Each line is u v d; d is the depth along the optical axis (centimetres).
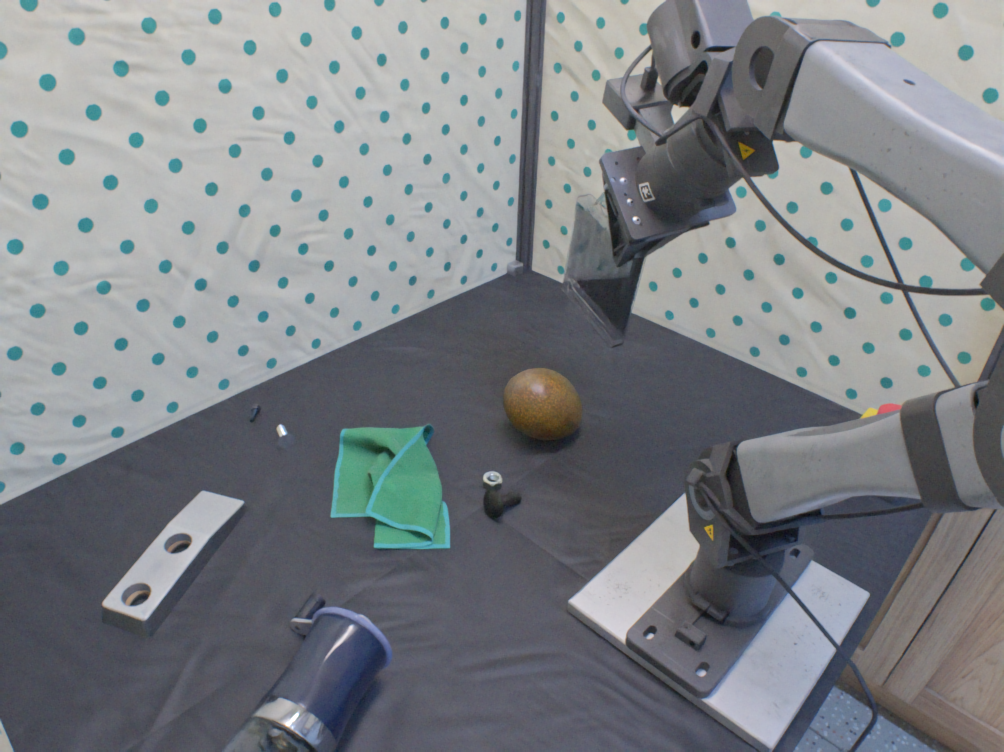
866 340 75.0
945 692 105.5
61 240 58.6
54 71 52.3
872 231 69.8
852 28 35.2
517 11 86.2
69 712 46.6
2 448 61.9
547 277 106.6
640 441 74.2
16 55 49.7
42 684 48.3
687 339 92.1
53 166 55.5
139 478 67.6
